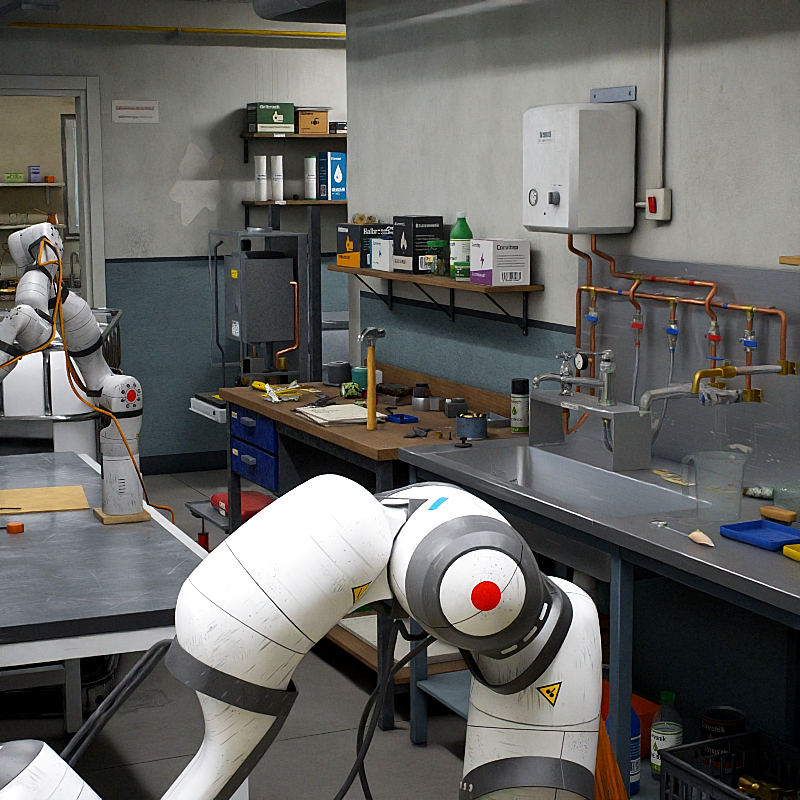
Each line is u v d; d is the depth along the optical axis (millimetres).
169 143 8830
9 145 11116
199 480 8867
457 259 5321
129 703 5163
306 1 5948
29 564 3409
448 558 1203
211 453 9162
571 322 4887
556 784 1282
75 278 11382
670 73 4327
